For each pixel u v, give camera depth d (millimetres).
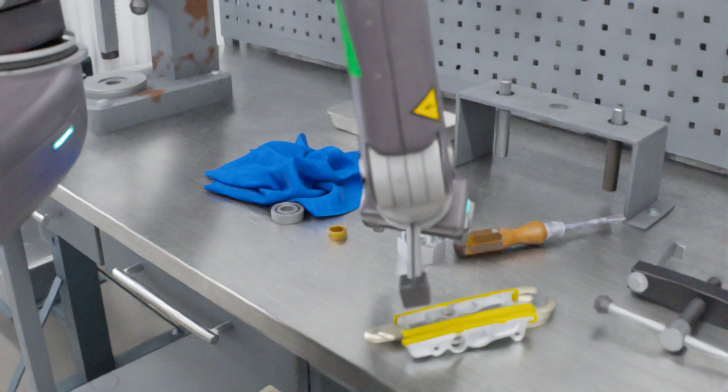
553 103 1024
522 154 1156
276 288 828
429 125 579
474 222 957
